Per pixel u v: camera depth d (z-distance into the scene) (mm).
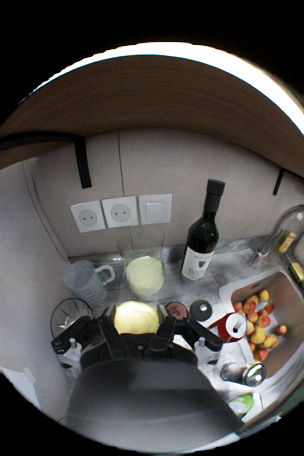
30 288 151
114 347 58
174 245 401
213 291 355
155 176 249
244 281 375
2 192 65
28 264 159
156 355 60
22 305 113
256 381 82
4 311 58
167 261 436
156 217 310
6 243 95
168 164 234
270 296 467
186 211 331
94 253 364
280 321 370
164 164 232
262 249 360
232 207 348
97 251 362
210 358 67
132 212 290
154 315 150
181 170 248
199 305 314
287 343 241
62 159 159
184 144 205
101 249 360
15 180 92
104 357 53
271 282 459
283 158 132
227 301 324
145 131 173
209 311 300
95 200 250
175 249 401
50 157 141
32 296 151
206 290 358
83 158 171
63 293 280
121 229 328
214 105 53
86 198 242
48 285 219
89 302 304
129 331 129
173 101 57
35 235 189
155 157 218
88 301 306
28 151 62
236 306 439
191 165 243
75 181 205
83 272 380
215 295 344
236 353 209
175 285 370
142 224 322
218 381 159
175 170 246
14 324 71
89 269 383
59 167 168
